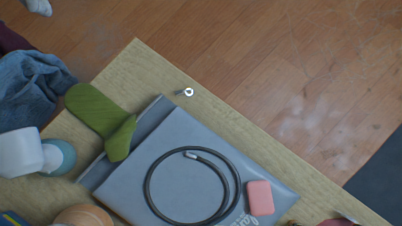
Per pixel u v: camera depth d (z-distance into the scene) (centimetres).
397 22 218.5
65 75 181.0
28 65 146.1
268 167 129.2
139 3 218.9
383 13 218.8
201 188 124.6
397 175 213.1
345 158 214.1
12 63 136.8
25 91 160.4
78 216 114.1
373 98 216.1
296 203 128.6
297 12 218.7
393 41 217.9
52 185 128.7
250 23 218.3
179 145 125.3
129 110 130.2
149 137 125.5
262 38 217.9
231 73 216.7
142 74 130.9
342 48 217.6
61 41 217.5
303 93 216.1
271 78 216.6
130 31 217.9
